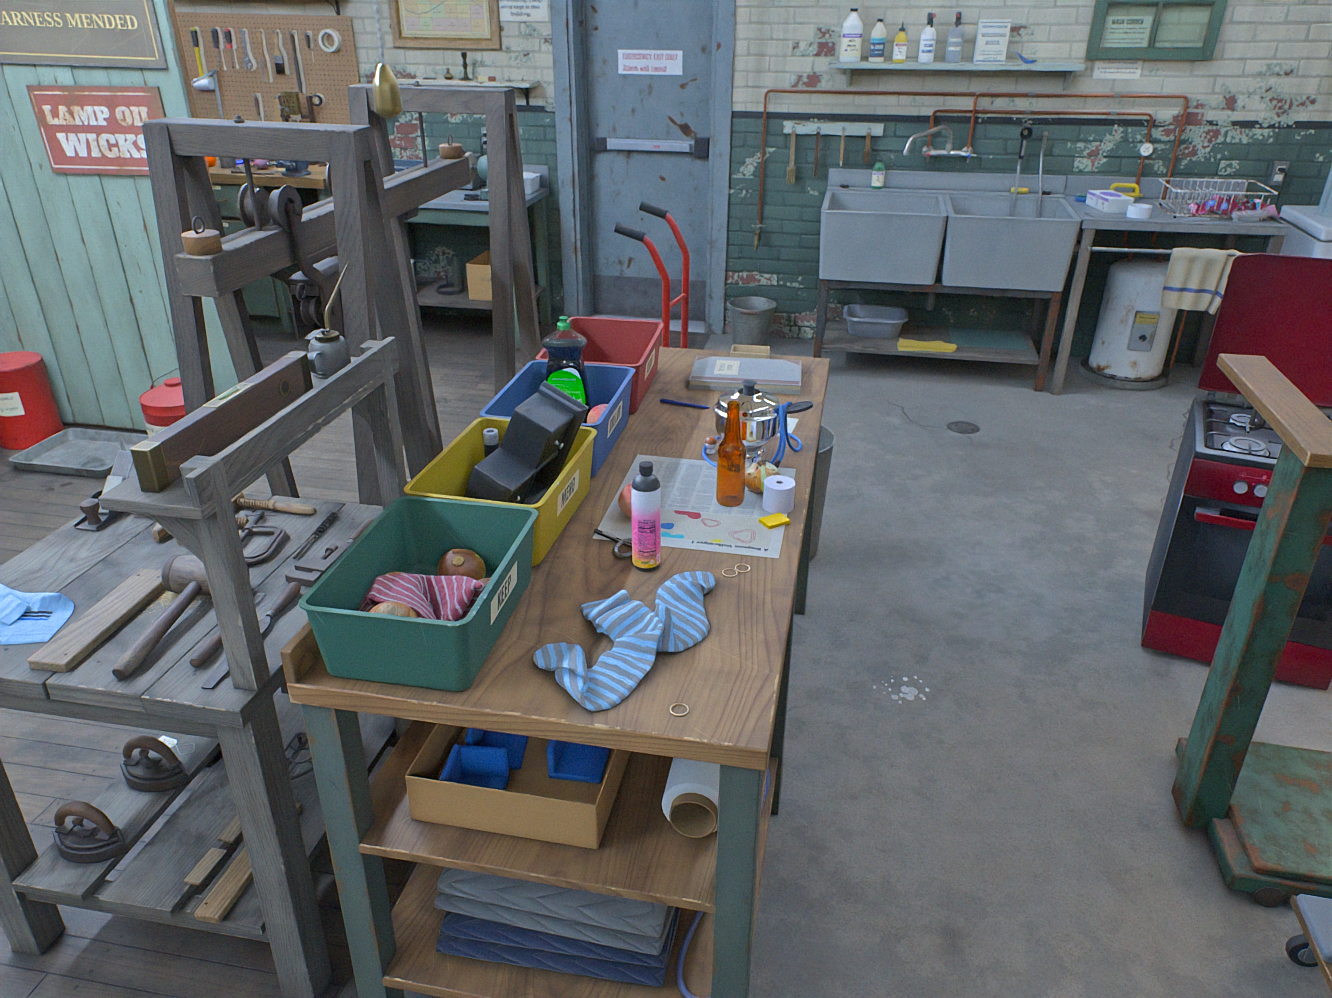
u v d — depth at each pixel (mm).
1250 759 2483
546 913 1781
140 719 1722
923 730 2715
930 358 5446
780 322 5726
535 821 1668
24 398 4250
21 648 1740
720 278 5662
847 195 5220
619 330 2750
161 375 4326
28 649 1738
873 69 5040
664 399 2559
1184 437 3119
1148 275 4813
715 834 1700
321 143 2175
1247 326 2976
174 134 2236
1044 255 4674
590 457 2055
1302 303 2893
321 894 2222
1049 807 2465
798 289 5620
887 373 5233
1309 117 4765
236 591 1548
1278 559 2029
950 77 4986
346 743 1595
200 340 2405
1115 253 5198
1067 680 2916
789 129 5227
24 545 3595
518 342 5529
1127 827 2410
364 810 1684
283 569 1974
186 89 3741
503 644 1617
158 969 2059
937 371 5262
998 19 4776
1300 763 2473
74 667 1692
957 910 2190
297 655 1520
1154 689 2882
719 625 1667
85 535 2094
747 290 5680
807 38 5038
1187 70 4775
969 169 5160
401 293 2439
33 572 1963
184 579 1852
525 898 1790
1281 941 2133
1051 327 4845
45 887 1974
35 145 3950
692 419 2465
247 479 1548
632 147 5589
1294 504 1972
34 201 4066
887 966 2065
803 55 5074
